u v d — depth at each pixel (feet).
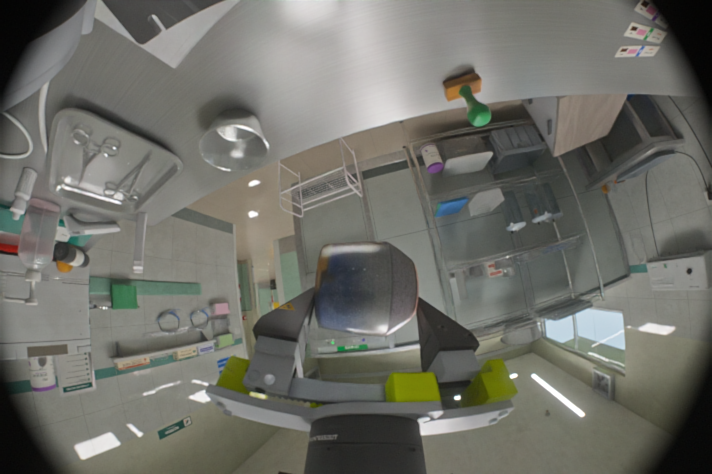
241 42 0.422
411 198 5.521
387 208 5.649
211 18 0.306
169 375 4.218
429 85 0.697
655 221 2.355
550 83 0.624
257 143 0.806
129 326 3.613
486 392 0.265
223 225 8.110
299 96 0.677
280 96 0.656
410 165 5.398
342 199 6.052
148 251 4.684
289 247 11.811
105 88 0.342
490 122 4.786
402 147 5.677
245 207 7.501
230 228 8.500
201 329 5.874
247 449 5.480
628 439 1.797
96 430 1.823
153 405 3.395
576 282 3.863
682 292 1.641
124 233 4.007
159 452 2.861
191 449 3.703
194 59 0.415
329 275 0.453
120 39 0.251
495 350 10.150
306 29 0.436
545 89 0.664
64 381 1.671
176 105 0.537
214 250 7.374
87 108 0.355
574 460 2.375
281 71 0.557
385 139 5.255
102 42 0.227
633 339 2.982
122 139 0.547
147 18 0.221
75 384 1.865
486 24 0.426
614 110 1.799
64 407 1.445
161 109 0.523
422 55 0.562
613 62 0.410
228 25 0.362
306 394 0.279
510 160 4.689
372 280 0.437
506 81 0.654
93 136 0.457
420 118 4.578
